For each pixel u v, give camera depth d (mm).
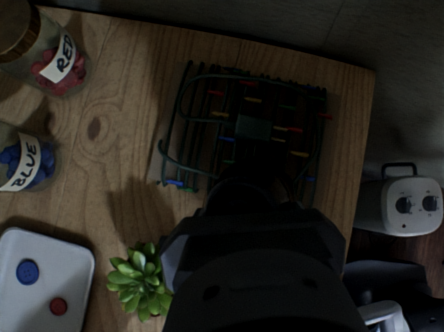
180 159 327
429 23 287
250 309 85
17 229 315
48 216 335
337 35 343
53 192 337
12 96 338
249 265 108
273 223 181
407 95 466
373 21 306
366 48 362
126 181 349
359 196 711
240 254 116
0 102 336
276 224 180
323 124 345
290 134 343
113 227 343
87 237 339
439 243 1191
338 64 388
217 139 329
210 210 242
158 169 334
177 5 337
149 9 352
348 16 303
